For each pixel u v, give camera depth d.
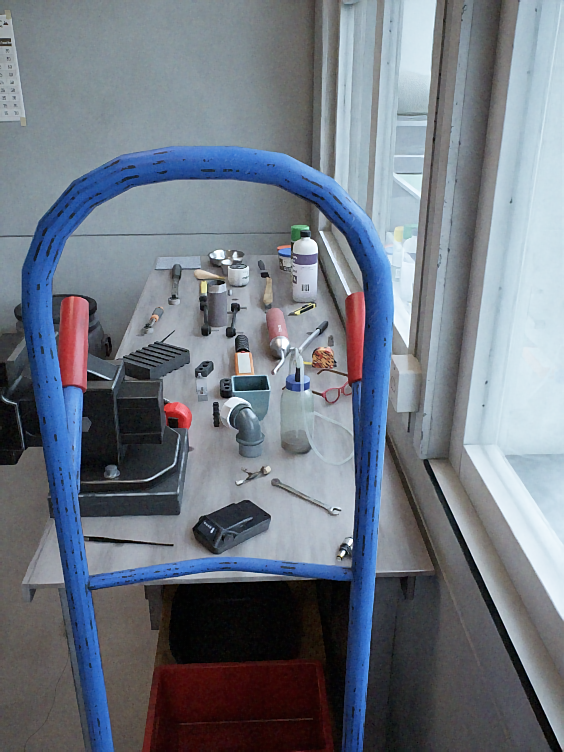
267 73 3.083
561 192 1.110
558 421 1.284
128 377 1.873
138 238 3.357
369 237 0.605
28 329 0.625
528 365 1.233
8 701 2.015
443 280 1.161
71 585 0.745
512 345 1.216
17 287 3.429
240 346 1.973
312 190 0.585
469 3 0.992
